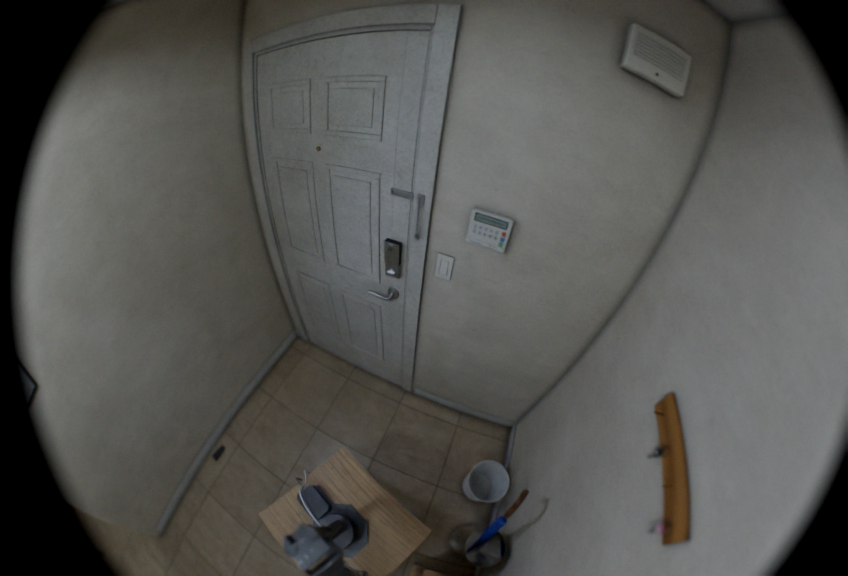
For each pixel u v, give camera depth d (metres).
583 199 0.707
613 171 0.621
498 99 0.622
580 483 0.641
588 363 0.979
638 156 0.563
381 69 0.651
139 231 0.546
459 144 0.741
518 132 0.662
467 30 0.517
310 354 1.889
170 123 0.523
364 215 1.017
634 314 0.743
